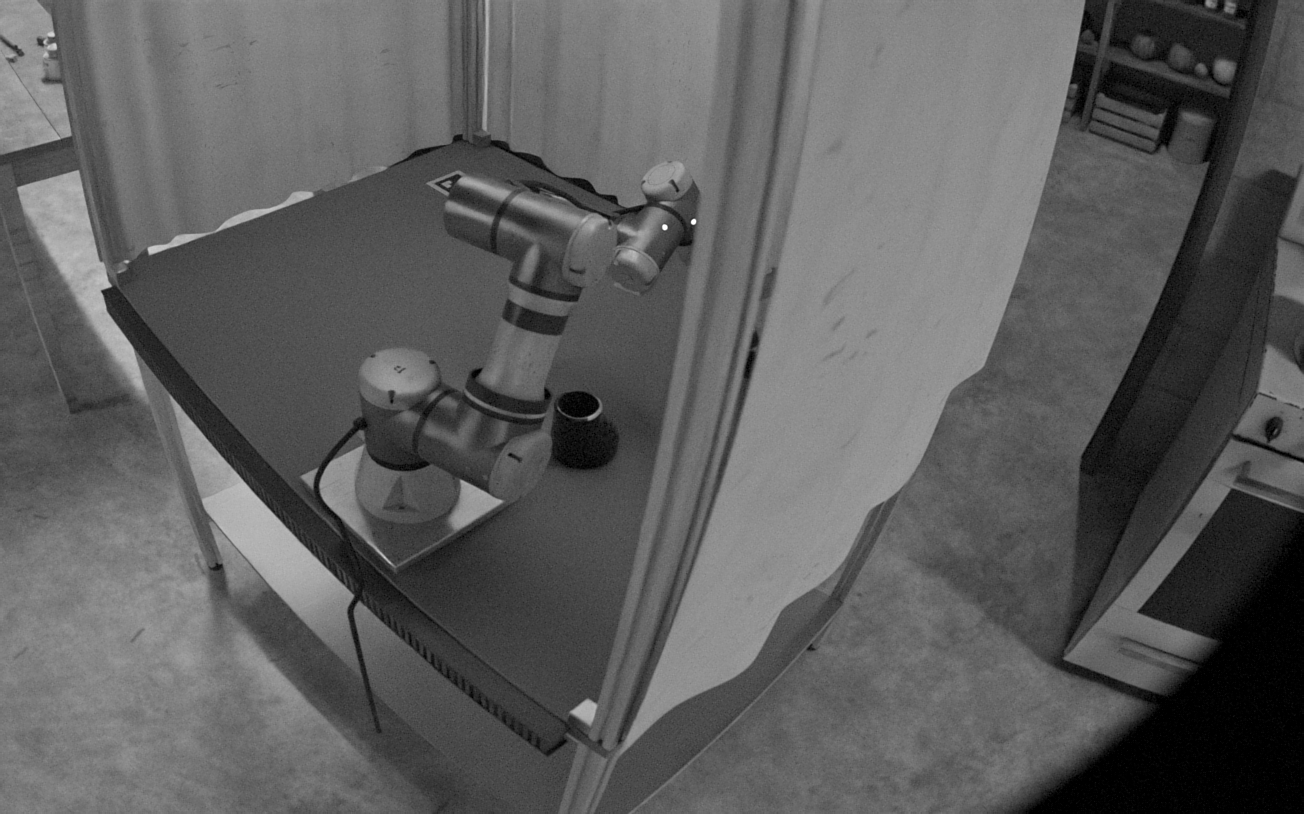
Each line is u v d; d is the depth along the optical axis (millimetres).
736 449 449
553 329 860
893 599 1521
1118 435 1680
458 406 875
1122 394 1668
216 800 1057
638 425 1112
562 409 1071
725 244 426
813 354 501
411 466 919
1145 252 2691
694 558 876
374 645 1317
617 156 1688
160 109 1465
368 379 906
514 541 918
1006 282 1073
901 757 1080
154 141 1464
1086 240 2843
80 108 1304
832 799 1020
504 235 888
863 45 408
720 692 1179
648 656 569
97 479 1904
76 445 2011
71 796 974
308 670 1429
